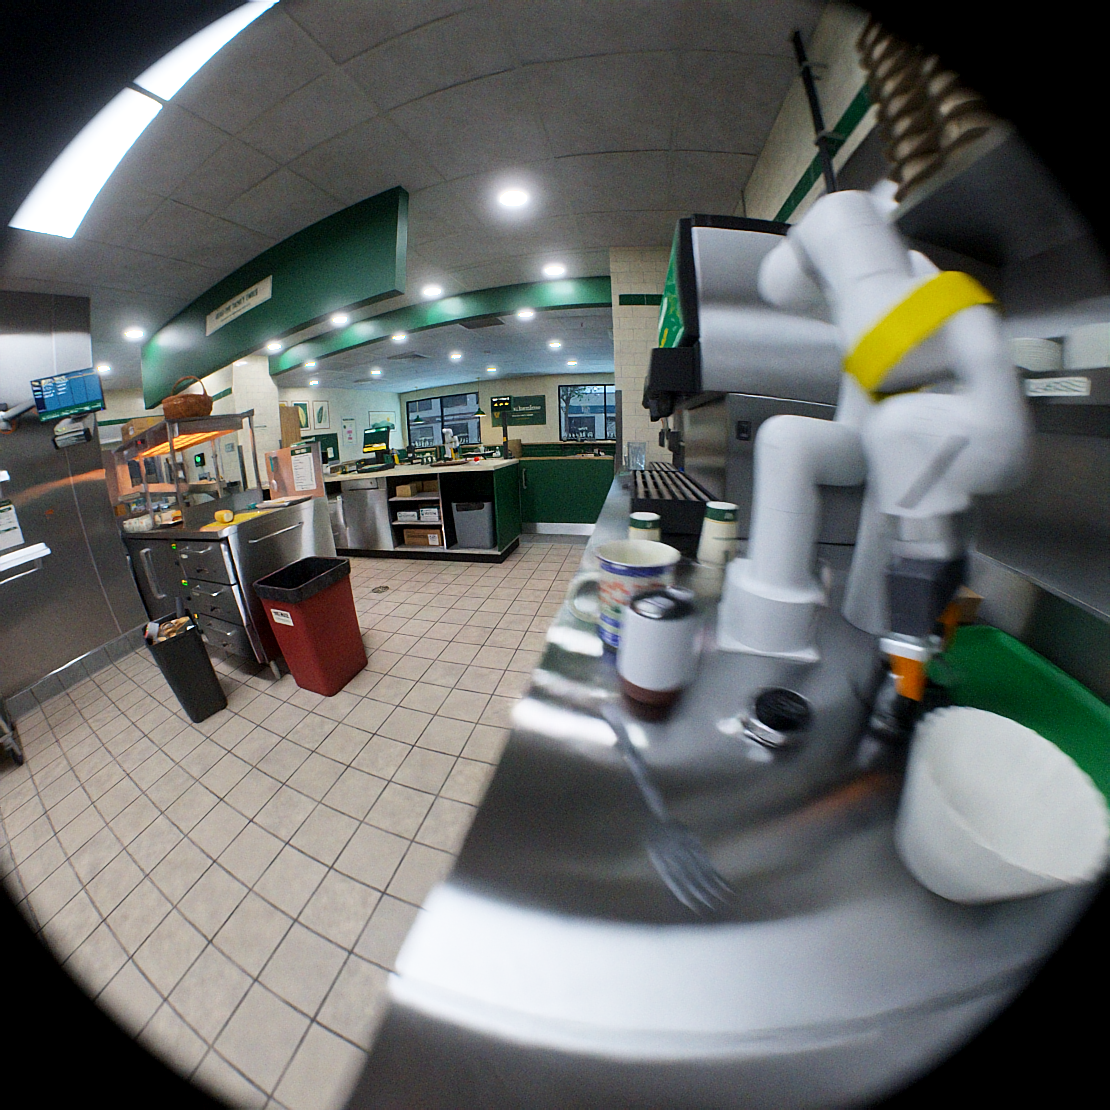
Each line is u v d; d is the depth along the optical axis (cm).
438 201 148.2
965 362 13.0
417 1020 8.9
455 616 244.7
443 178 127.0
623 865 18.4
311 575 179.2
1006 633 30.6
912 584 18.4
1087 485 19.9
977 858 7.9
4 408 66.9
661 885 16.7
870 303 17.4
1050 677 21.5
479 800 23.8
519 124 93.2
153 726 112.8
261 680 164.2
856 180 50.8
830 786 21.1
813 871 15.2
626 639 33.8
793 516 35.6
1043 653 25.3
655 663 31.9
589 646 44.6
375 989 46.6
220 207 94.3
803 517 35.3
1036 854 7.5
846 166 51.6
